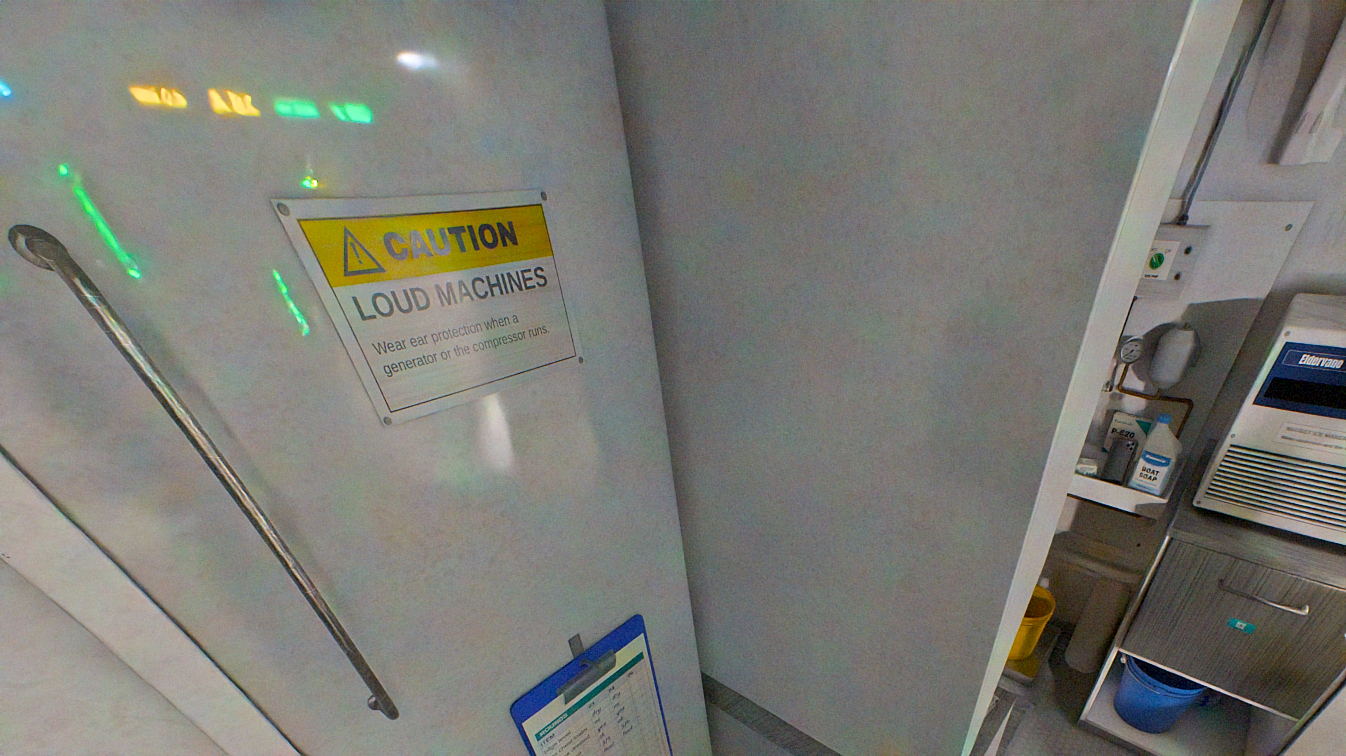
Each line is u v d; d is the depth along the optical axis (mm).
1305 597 1597
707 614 963
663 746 1011
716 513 813
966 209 443
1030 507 535
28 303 340
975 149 421
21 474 338
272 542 423
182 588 427
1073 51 369
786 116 487
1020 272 443
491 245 500
